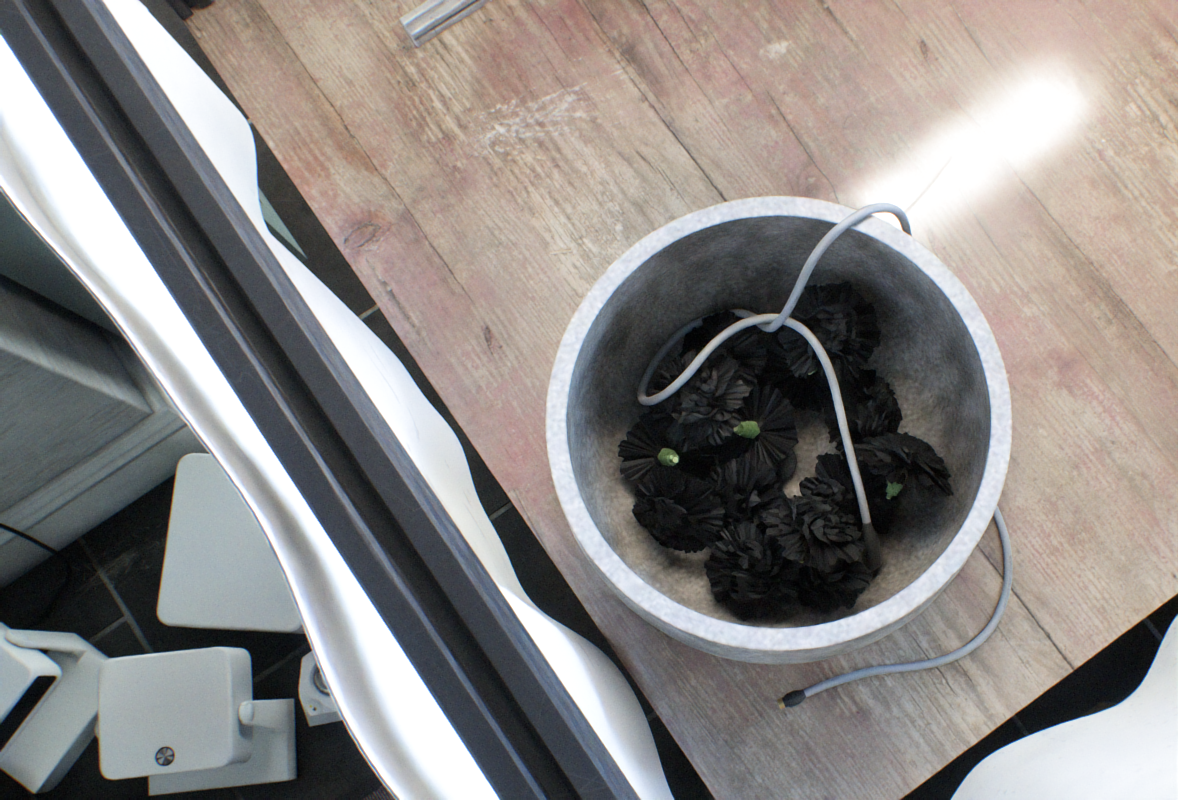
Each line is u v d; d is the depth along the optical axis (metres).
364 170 0.952
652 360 0.885
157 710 1.561
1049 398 0.916
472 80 0.965
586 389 0.825
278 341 0.350
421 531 0.339
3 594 1.790
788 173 0.949
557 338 0.926
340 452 0.351
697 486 0.829
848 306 0.823
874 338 0.842
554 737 0.329
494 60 0.968
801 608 0.863
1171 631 0.873
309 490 0.342
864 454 0.825
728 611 0.858
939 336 0.831
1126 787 0.584
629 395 0.885
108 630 1.781
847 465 0.843
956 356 0.817
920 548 0.858
